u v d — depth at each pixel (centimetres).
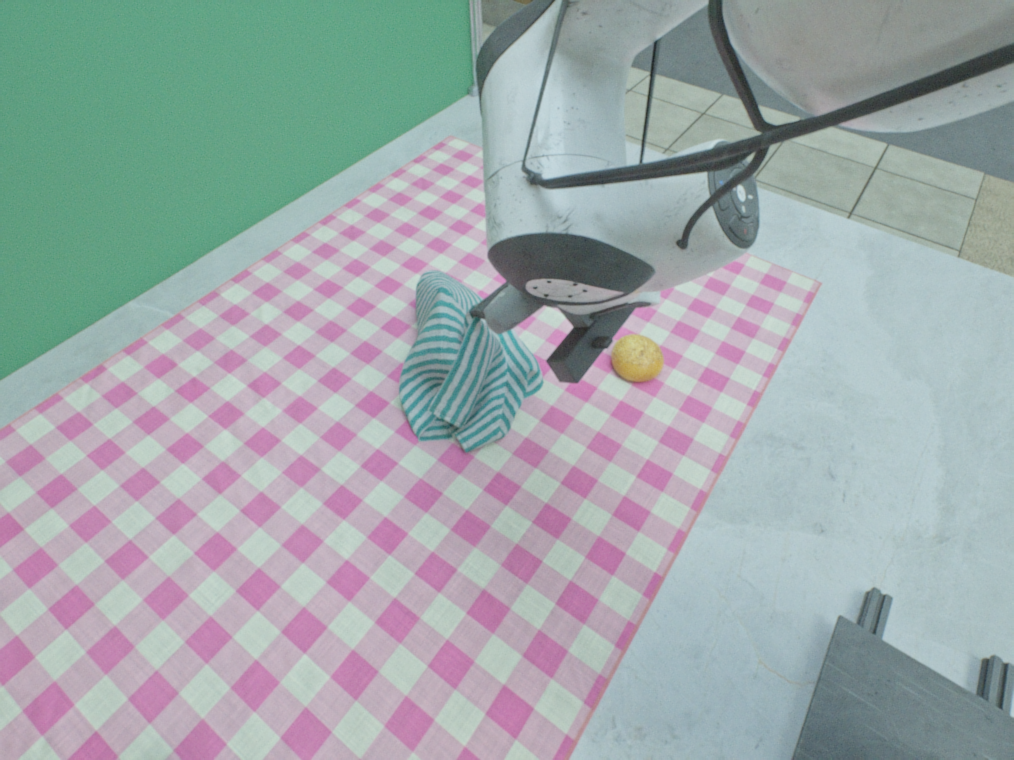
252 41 83.0
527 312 52.5
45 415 72.4
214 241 92.7
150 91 75.0
